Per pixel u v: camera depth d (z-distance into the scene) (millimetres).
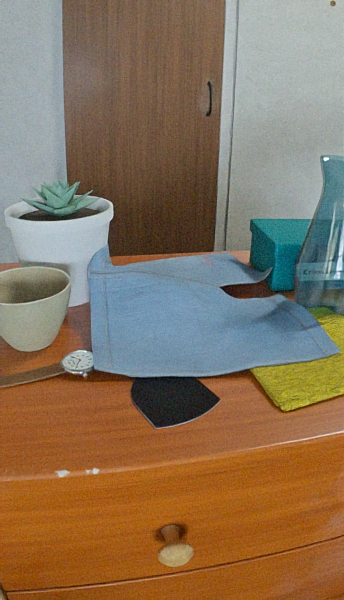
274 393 399
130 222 1921
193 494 370
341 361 448
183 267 634
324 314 517
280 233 632
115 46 1596
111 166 1800
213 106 1777
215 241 2075
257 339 476
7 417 365
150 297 504
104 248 559
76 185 567
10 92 1620
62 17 1507
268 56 1739
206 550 415
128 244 1963
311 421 374
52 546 367
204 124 1803
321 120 1907
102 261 542
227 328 490
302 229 655
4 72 1582
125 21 1561
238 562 442
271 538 431
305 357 452
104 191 1839
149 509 367
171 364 443
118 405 389
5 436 344
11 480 305
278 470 380
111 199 1860
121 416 376
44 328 440
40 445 338
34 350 461
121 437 352
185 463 332
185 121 1782
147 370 431
